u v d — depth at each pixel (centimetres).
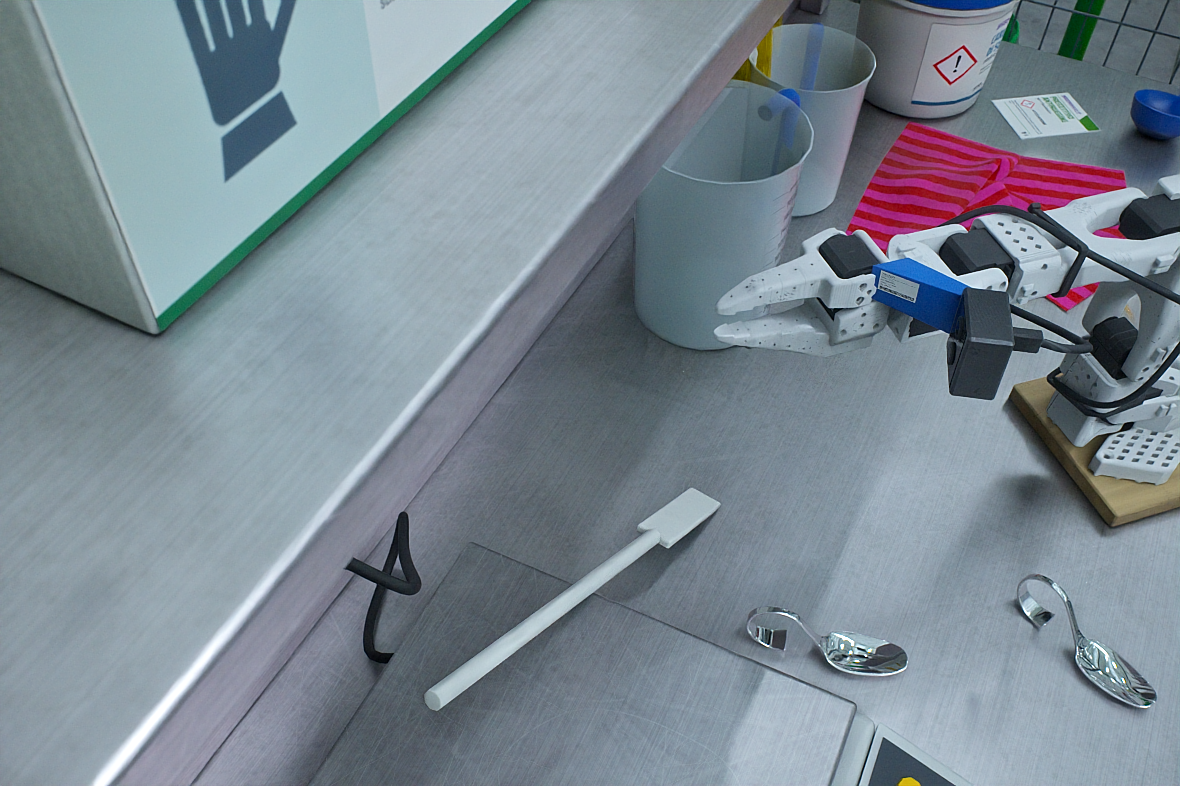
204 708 18.7
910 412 91.2
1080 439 82.5
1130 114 118.2
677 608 78.3
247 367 22.8
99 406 22.0
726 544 82.1
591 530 82.7
